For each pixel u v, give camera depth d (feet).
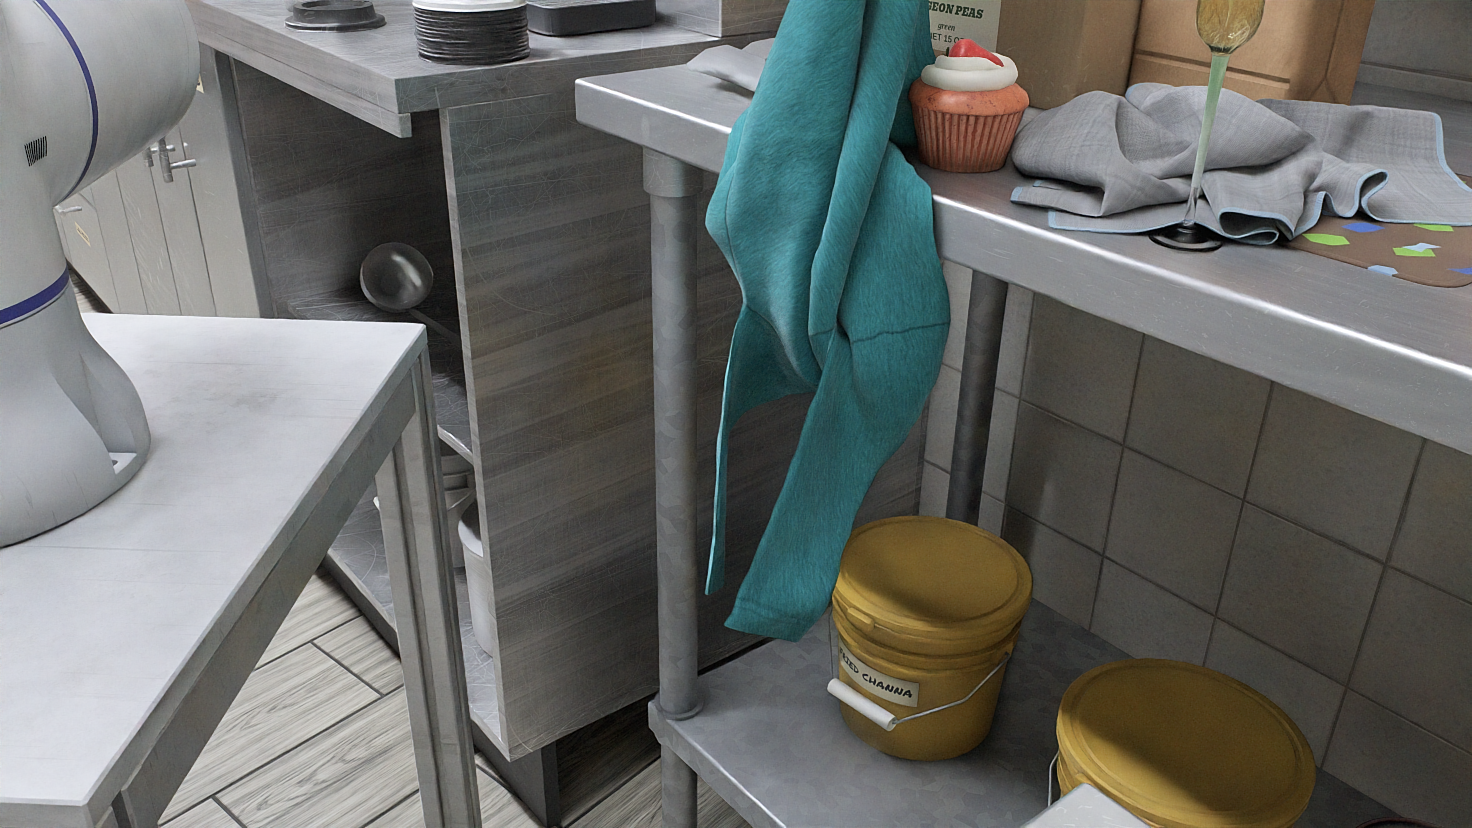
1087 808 0.834
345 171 5.217
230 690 1.930
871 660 3.873
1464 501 3.599
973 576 3.961
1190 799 3.080
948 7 3.170
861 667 3.949
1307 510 4.012
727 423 2.774
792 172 2.460
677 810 4.406
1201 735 3.299
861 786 3.918
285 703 5.397
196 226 5.680
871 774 3.967
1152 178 2.236
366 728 5.261
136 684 1.715
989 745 4.099
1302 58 2.696
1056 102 3.004
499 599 4.163
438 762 3.412
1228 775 3.159
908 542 4.129
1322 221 2.239
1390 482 3.762
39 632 1.817
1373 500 3.822
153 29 2.468
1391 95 3.266
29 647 1.785
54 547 2.020
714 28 3.879
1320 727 4.204
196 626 1.836
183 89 2.633
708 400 4.439
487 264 3.641
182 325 2.867
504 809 4.855
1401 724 3.960
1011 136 2.498
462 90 3.382
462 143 3.442
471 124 3.438
